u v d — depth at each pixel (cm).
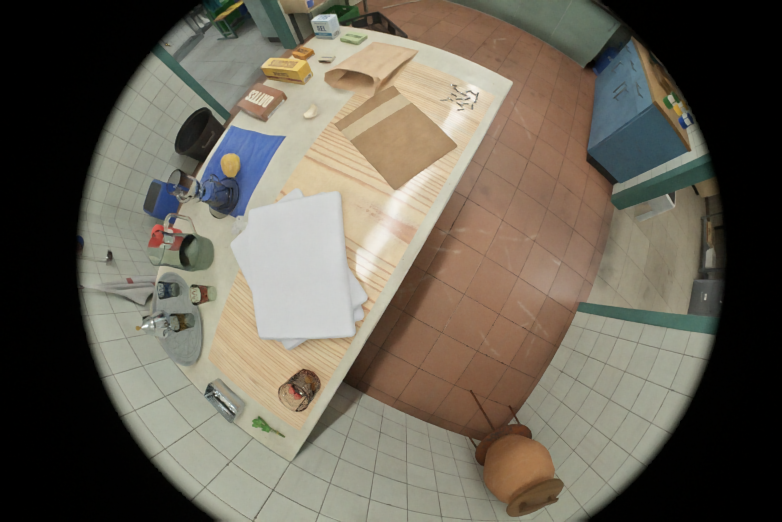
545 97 140.1
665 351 48.2
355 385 125.9
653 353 54.7
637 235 130.8
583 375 91.7
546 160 135.4
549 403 102.5
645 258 129.2
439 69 60.7
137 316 52.8
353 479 57.2
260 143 59.2
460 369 126.1
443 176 57.6
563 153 135.9
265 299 49.1
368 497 50.6
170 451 23.8
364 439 84.1
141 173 87.5
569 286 128.9
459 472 81.5
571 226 131.8
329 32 58.7
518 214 132.6
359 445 78.5
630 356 67.7
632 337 72.2
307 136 59.1
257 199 57.9
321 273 49.4
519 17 130.6
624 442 41.6
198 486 20.9
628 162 103.1
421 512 49.4
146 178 94.1
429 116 59.1
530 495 43.4
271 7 90.5
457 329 128.0
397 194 57.3
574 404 84.7
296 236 50.1
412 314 128.9
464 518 48.7
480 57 143.4
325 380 54.0
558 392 101.7
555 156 135.7
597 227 131.6
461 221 132.6
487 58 143.3
